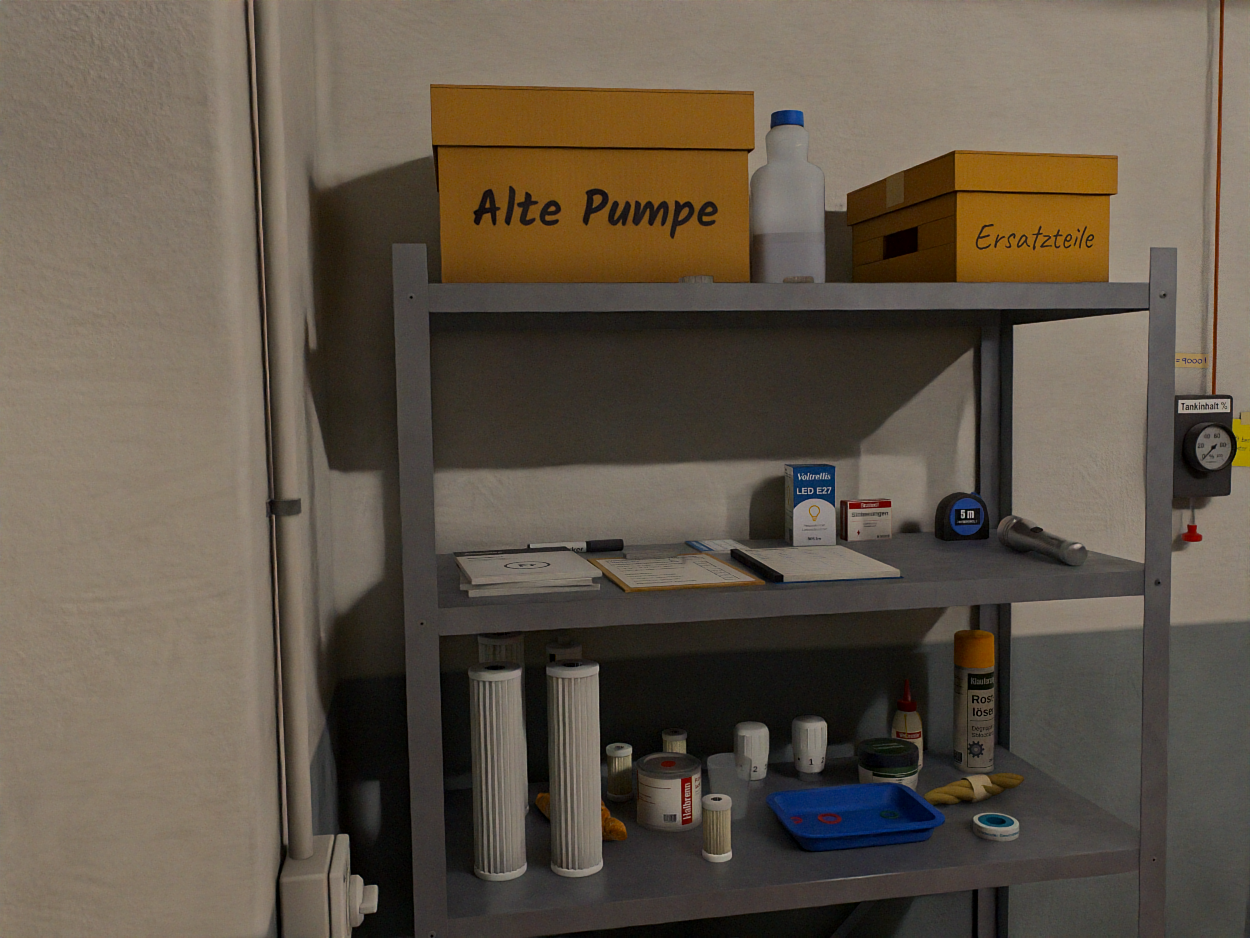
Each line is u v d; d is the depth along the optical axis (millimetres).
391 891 1609
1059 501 1757
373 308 1547
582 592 1256
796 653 1697
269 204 886
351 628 1571
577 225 1247
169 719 806
